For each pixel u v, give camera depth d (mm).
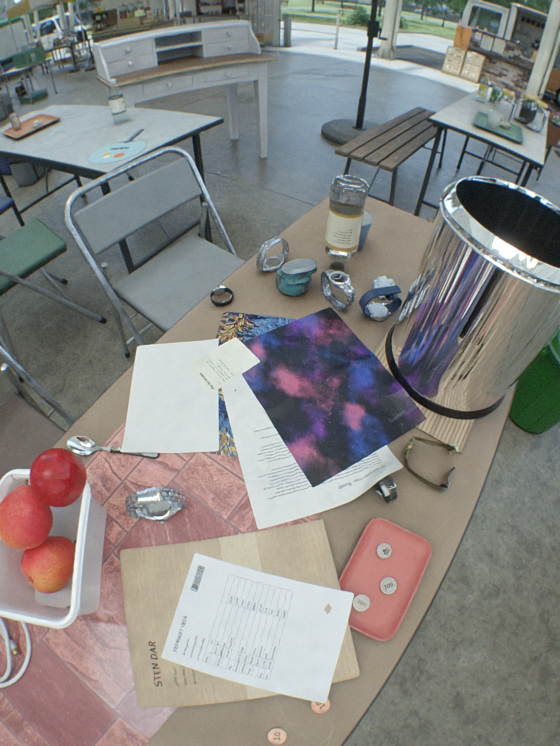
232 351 635
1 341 1431
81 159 1127
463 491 508
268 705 357
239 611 419
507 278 350
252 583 438
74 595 334
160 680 365
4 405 863
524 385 1235
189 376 610
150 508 481
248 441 549
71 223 864
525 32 5126
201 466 528
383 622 411
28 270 1188
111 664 374
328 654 386
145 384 601
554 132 2252
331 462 532
